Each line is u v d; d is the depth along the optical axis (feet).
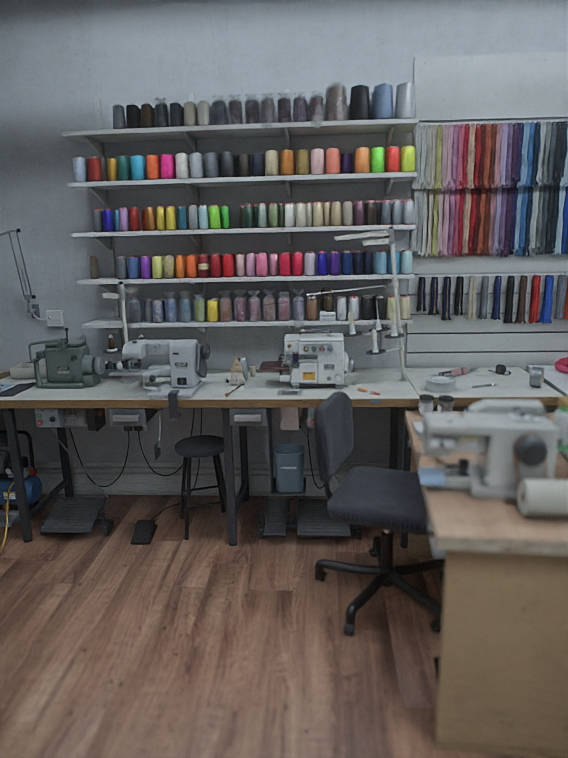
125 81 9.195
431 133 8.858
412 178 8.828
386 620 7.148
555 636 4.870
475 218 9.224
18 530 9.620
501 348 9.817
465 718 5.190
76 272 10.005
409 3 8.675
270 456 8.576
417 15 8.709
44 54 9.167
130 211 8.933
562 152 8.821
